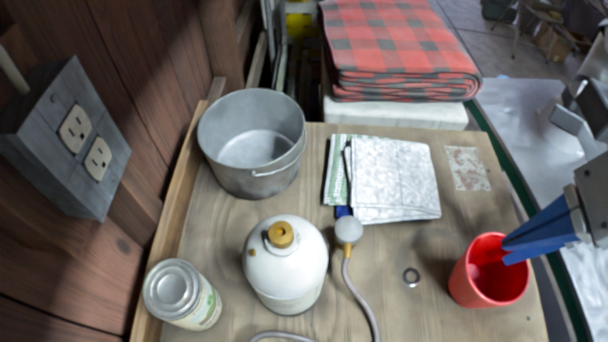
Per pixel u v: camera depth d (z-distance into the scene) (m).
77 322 0.361
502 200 0.534
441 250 0.480
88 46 0.364
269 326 0.414
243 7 1.262
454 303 0.426
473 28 2.528
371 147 0.547
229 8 0.770
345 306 0.431
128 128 0.495
